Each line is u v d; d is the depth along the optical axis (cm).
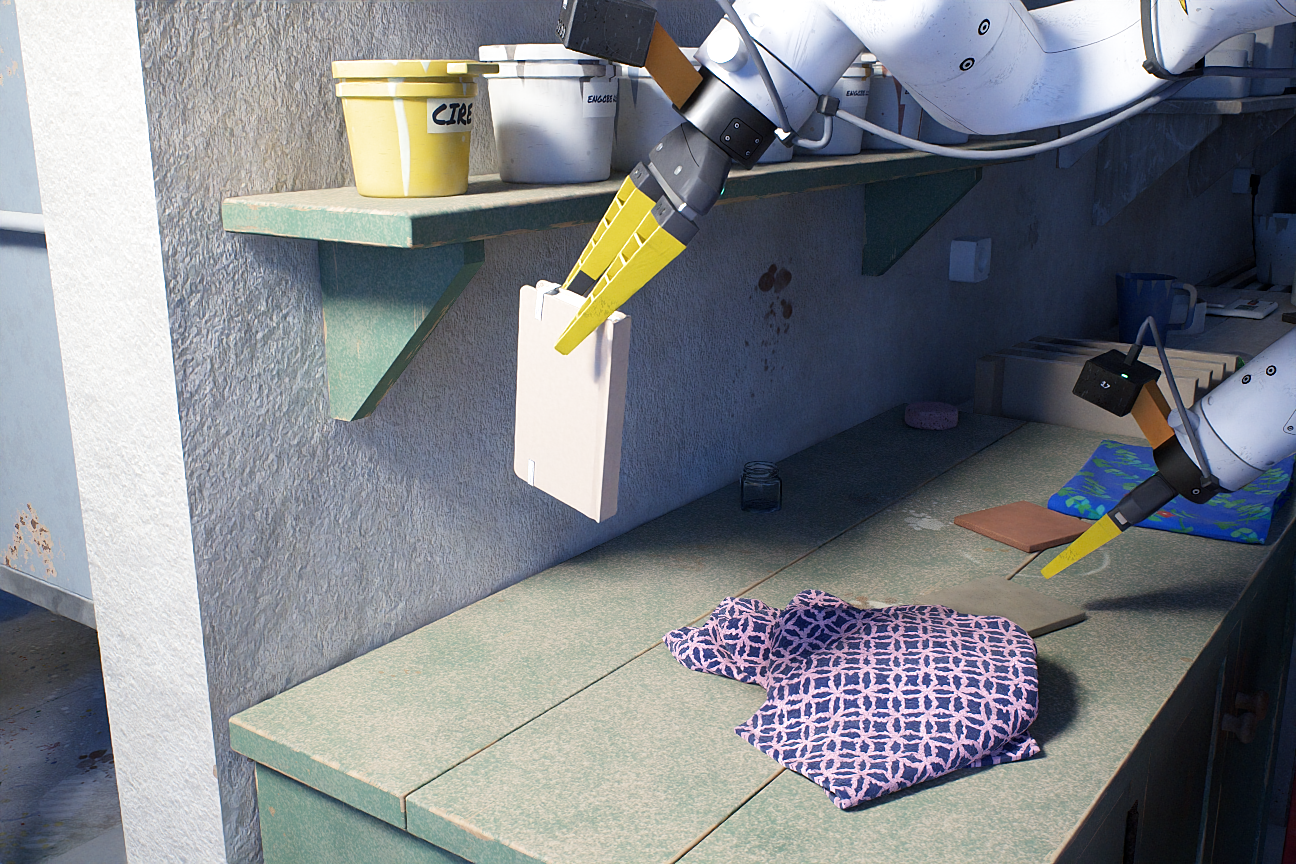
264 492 100.5
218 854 103.5
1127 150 253.7
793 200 161.0
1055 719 98.7
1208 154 314.0
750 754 93.9
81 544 116.6
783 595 123.0
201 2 89.5
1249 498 147.4
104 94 89.8
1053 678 105.5
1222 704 130.9
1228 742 137.6
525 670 107.7
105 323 96.2
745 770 91.8
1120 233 278.7
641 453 142.0
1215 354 190.7
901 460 166.5
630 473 140.9
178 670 100.9
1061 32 70.5
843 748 90.6
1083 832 85.6
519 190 97.4
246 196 93.9
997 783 89.8
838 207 171.0
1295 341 95.9
